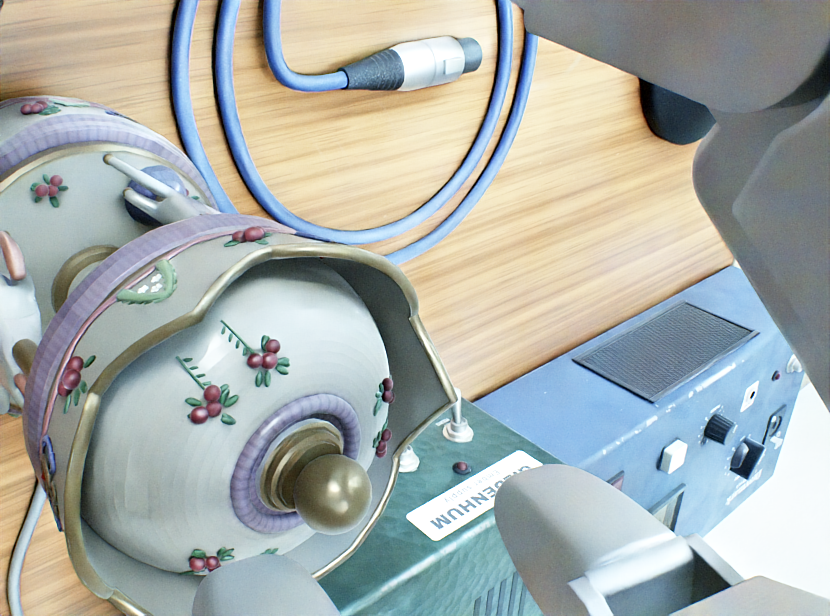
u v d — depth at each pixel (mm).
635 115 506
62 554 344
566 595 130
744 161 50
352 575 343
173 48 290
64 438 148
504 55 402
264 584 128
